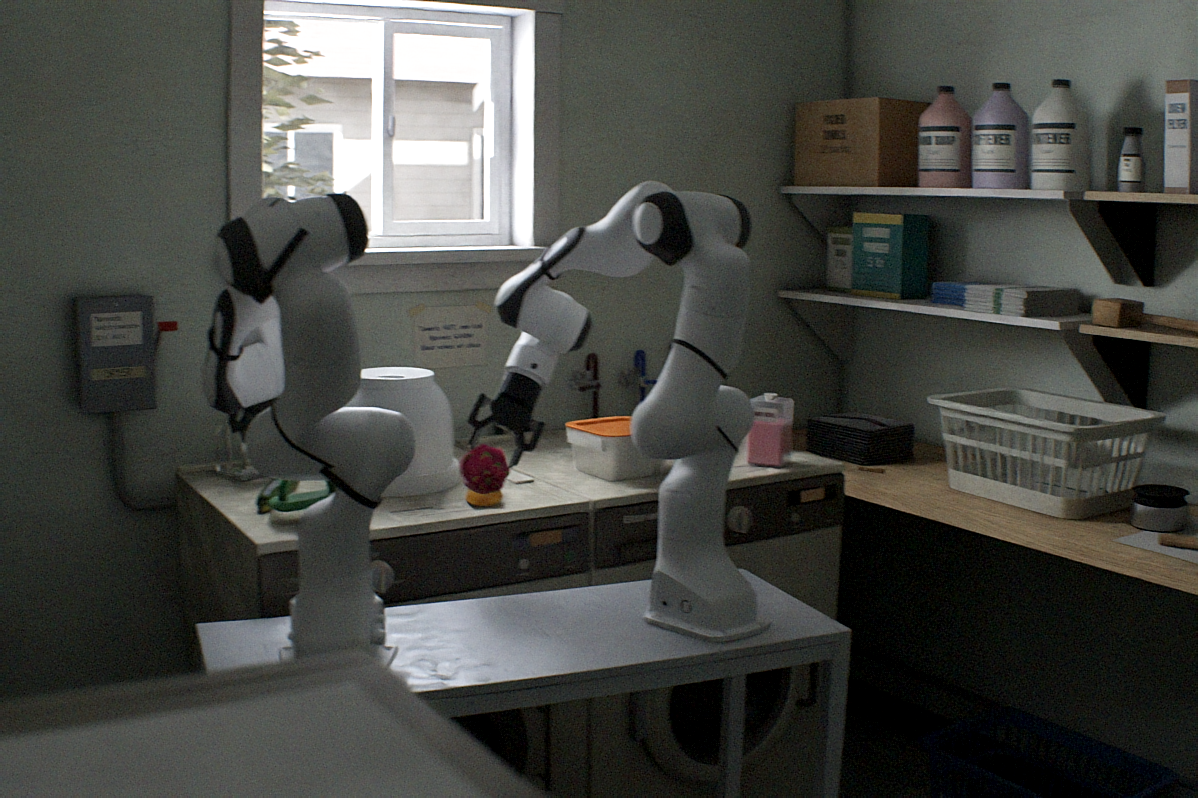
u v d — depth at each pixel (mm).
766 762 2799
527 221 3117
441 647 1910
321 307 1624
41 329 2513
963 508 2689
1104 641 2925
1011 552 3189
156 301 2642
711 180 3393
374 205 3032
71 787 453
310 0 2809
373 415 1807
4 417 2489
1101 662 2934
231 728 521
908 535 3526
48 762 473
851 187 3256
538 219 3107
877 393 3609
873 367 3618
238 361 1955
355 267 2869
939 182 3078
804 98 3536
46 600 2576
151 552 2696
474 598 2337
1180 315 2697
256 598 2128
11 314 2474
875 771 3308
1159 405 2763
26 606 2553
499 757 2371
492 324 3090
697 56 3321
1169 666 2752
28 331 2498
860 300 3257
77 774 465
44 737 497
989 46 3138
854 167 3258
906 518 3530
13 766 466
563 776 2497
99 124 2526
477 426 2299
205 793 458
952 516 2689
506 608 2105
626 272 2144
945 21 3264
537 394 2336
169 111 2604
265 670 643
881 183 3198
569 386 3230
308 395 1701
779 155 3510
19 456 2515
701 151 3364
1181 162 2509
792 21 3482
